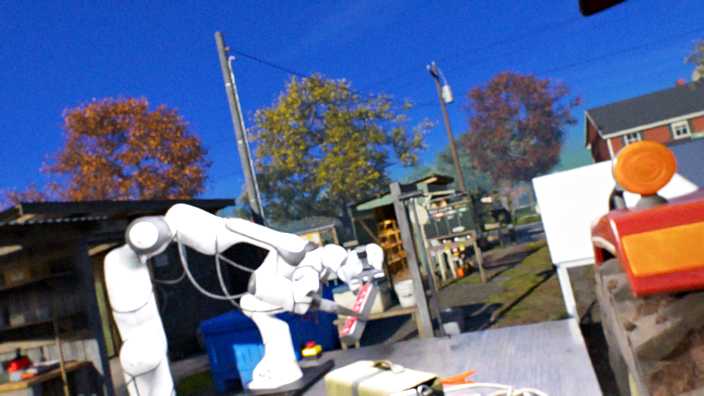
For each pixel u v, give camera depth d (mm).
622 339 1104
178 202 8738
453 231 9502
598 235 1399
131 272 1382
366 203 13301
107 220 7709
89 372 4450
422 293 4703
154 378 1341
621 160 1166
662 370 906
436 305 2286
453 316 5746
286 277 1496
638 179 1155
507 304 6791
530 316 5836
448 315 5764
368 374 981
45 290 4629
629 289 1076
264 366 2022
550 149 40568
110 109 20655
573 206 3890
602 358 4005
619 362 1445
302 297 1440
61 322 4364
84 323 4461
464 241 9182
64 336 4497
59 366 4214
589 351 4232
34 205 6251
